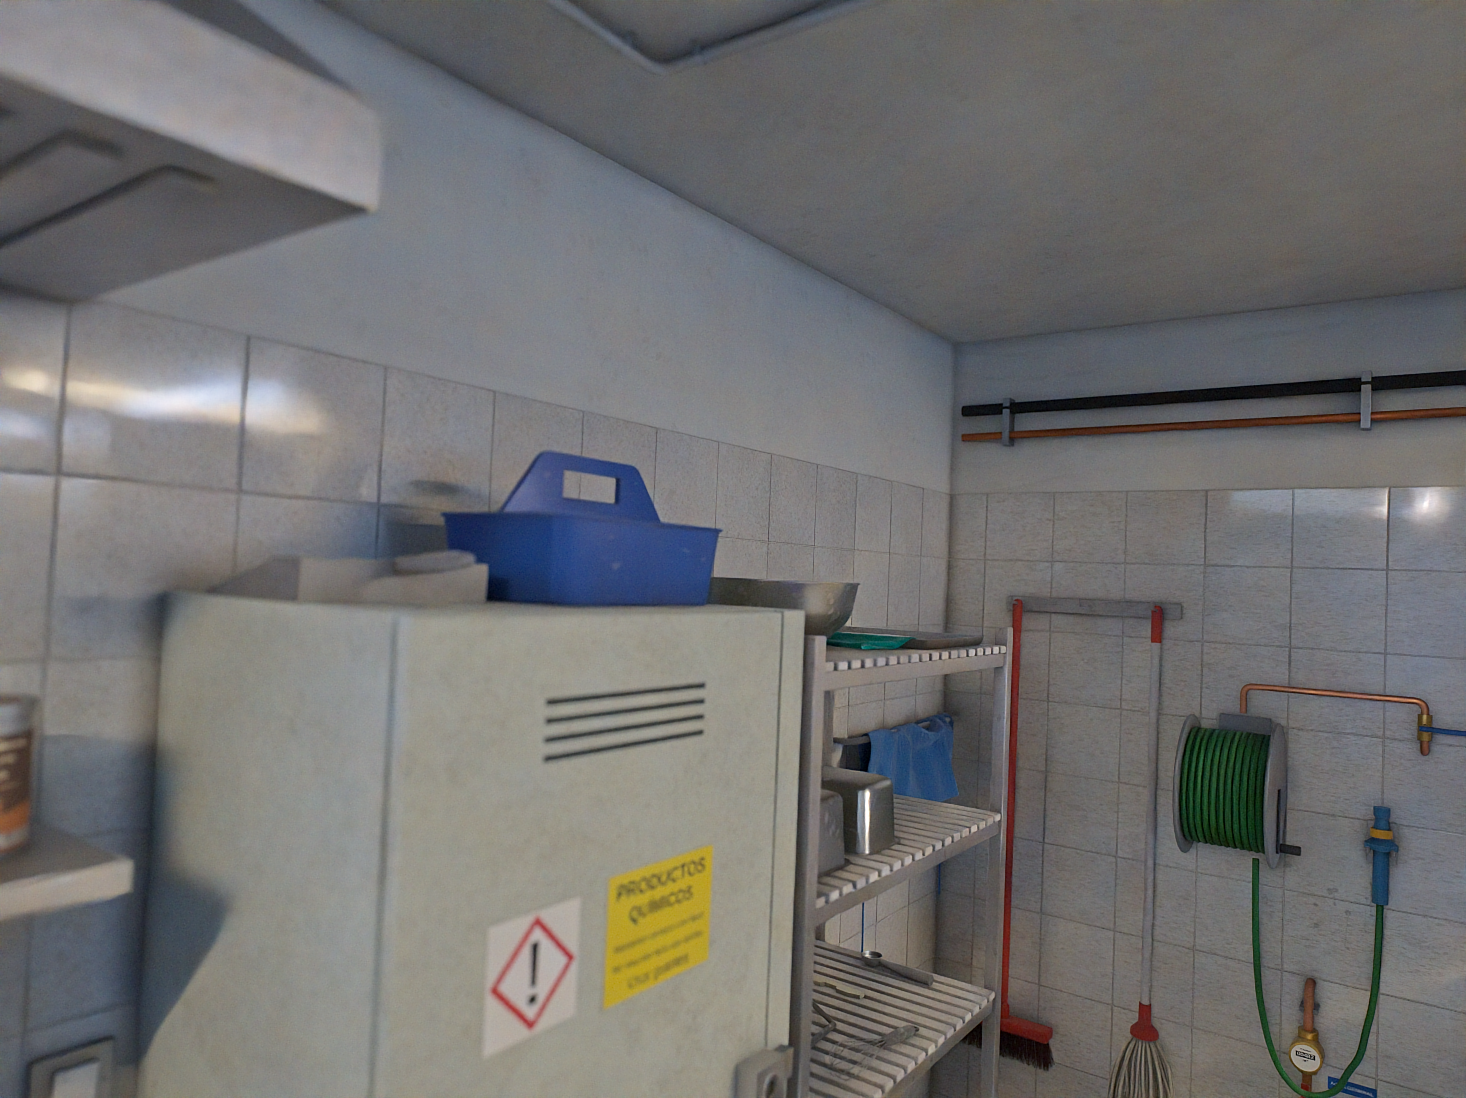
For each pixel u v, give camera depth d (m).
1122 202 1.905
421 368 1.479
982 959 2.933
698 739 1.263
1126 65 1.409
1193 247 2.136
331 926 0.948
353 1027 0.920
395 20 1.371
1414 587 2.360
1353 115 1.527
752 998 1.373
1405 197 1.827
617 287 1.826
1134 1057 2.575
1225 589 2.599
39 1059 1.084
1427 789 2.326
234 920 1.051
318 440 1.341
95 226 0.817
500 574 1.294
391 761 0.909
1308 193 1.827
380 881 0.909
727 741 1.315
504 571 1.290
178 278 1.194
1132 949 2.690
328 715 0.968
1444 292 2.357
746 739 1.351
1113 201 1.902
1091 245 2.149
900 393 2.781
